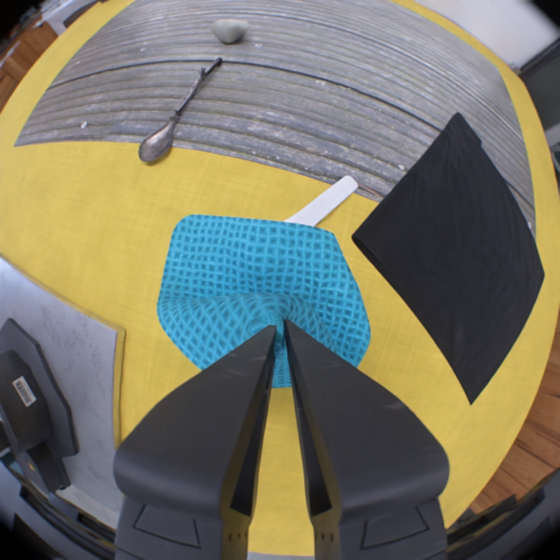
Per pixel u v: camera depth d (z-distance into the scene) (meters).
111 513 0.886
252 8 0.196
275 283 0.185
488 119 0.218
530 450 0.388
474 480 0.221
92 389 0.173
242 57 0.196
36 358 0.158
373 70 0.205
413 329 0.208
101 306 0.190
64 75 0.175
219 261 0.190
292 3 0.200
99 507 0.879
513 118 0.225
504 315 0.216
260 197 0.200
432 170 0.199
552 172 0.235
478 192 0.211
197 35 0.192
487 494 0.453
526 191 0.221
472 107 0.216
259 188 0.200
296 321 0.132
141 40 0.186
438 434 0.212
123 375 0.191
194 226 0.194
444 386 0.211
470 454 0.217
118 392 0.186
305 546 0.202
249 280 0.187
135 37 0.185
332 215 0.203
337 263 0.183
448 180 0.206
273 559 0.966
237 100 0.196
